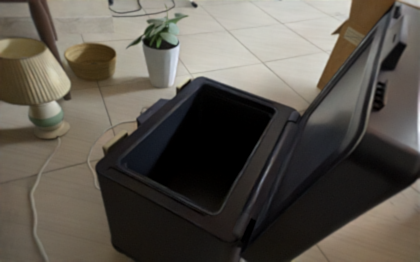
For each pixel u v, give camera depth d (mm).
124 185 494
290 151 575
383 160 239
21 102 795
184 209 471
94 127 1000
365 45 530
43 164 866
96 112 1061
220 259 472
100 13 1492
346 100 419
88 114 1048
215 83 769
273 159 570
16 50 846
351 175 255
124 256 685
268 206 463
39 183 817
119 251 681
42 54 781
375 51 401
